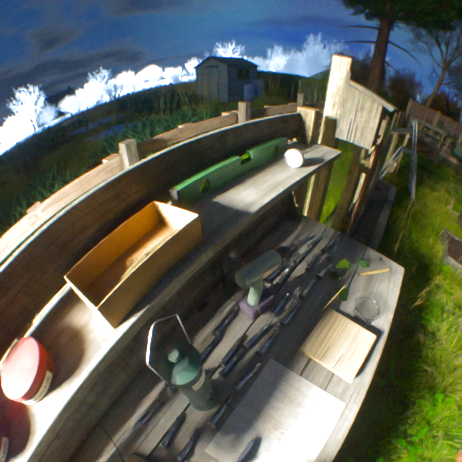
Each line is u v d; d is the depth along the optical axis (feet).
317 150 2.083
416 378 4.712
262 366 2.099
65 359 0.828
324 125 2.390
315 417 1.864
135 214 1.082
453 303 5.773
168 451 1.681
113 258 1.100
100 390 1.604
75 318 0.936
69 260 0.940
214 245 1.186
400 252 6.439
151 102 17.593
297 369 2.090
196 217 1.049
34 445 0.612
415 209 8.510
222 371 1.999
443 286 6.328
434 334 5.151
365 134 2.100
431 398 4.072
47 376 0.740
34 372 0.669
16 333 0.785
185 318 2.314
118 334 0.904
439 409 3.945
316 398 1.950
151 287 1.022
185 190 1.238
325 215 7.225
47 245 0.781
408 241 6.758
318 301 2.475
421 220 8.136
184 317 2.287
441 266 6.738
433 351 4.835
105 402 1.722
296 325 2.319
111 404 1.815
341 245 2.970
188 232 1.058
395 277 2.730
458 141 17.098
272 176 1.623
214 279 2.424
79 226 0.896
